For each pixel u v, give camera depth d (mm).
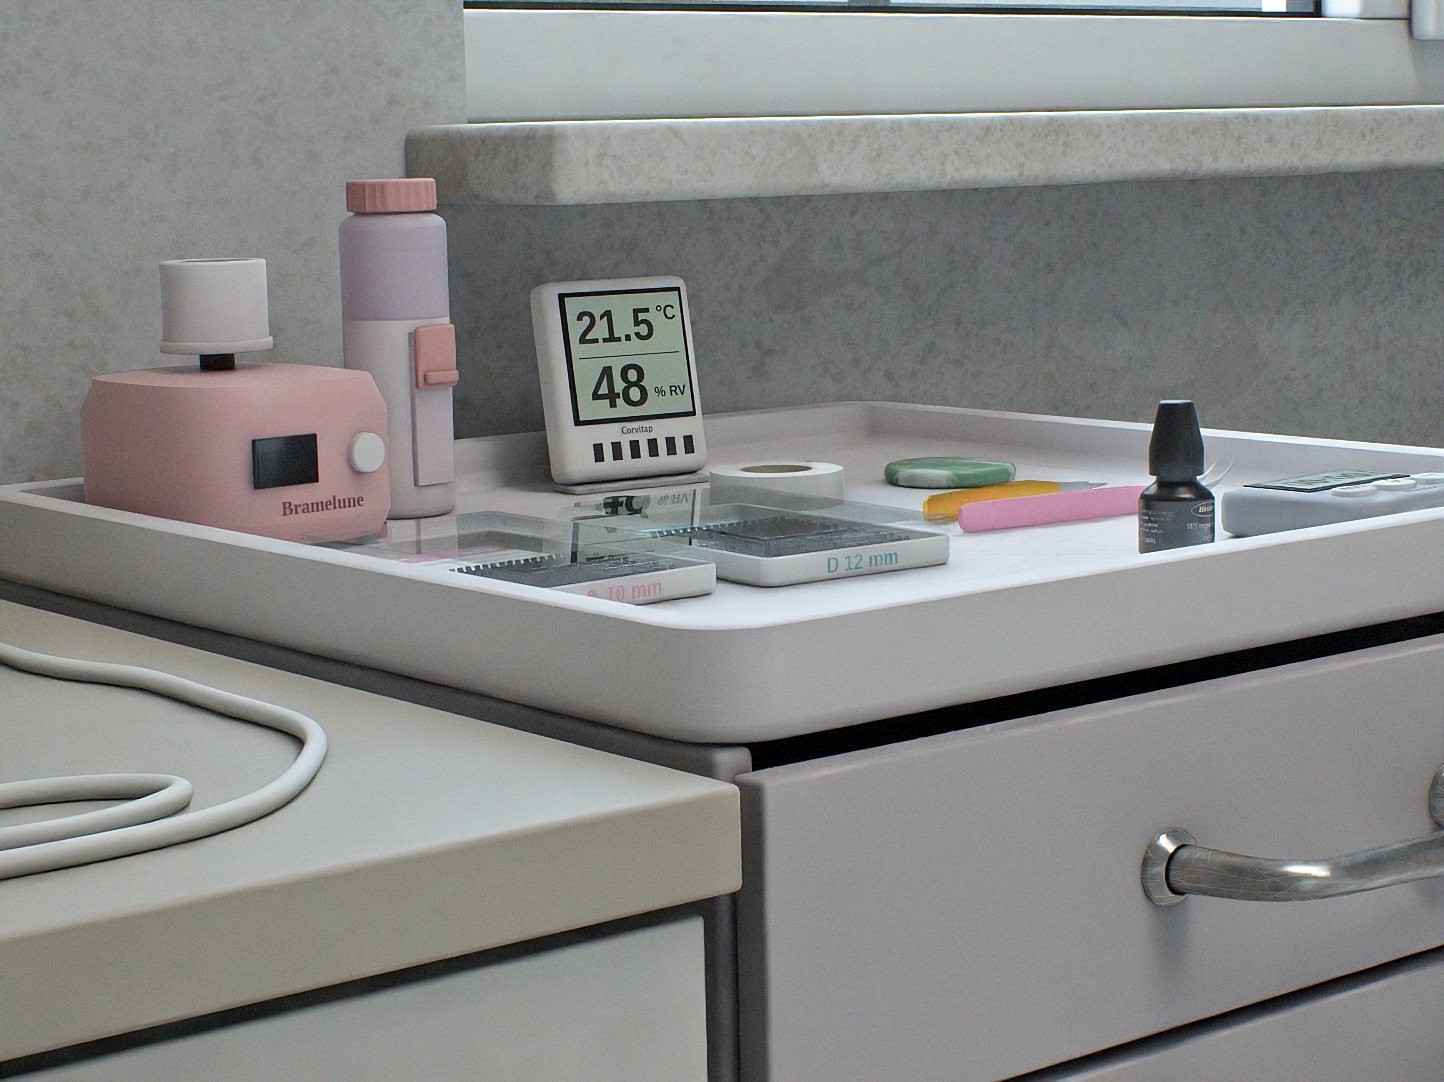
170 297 954
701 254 1211
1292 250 1447
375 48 1103
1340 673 802
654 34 1316
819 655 692
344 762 683
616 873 631
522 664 732
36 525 943
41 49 1017
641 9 1346
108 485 949
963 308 1309
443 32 1121
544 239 1160
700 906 693
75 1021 552
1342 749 806
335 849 599
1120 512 988
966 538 941
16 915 553
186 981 566
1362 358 1489
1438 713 832
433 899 601
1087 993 750
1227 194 1413
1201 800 771
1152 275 1385
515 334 1156
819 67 1379
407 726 723
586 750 690
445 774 667
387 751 694
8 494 969
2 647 820
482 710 758
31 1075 554
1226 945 783
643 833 634
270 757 690
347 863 588
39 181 1022
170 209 1055
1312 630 809
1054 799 735
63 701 766
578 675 714
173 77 1051
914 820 705
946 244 1298
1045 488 1017
